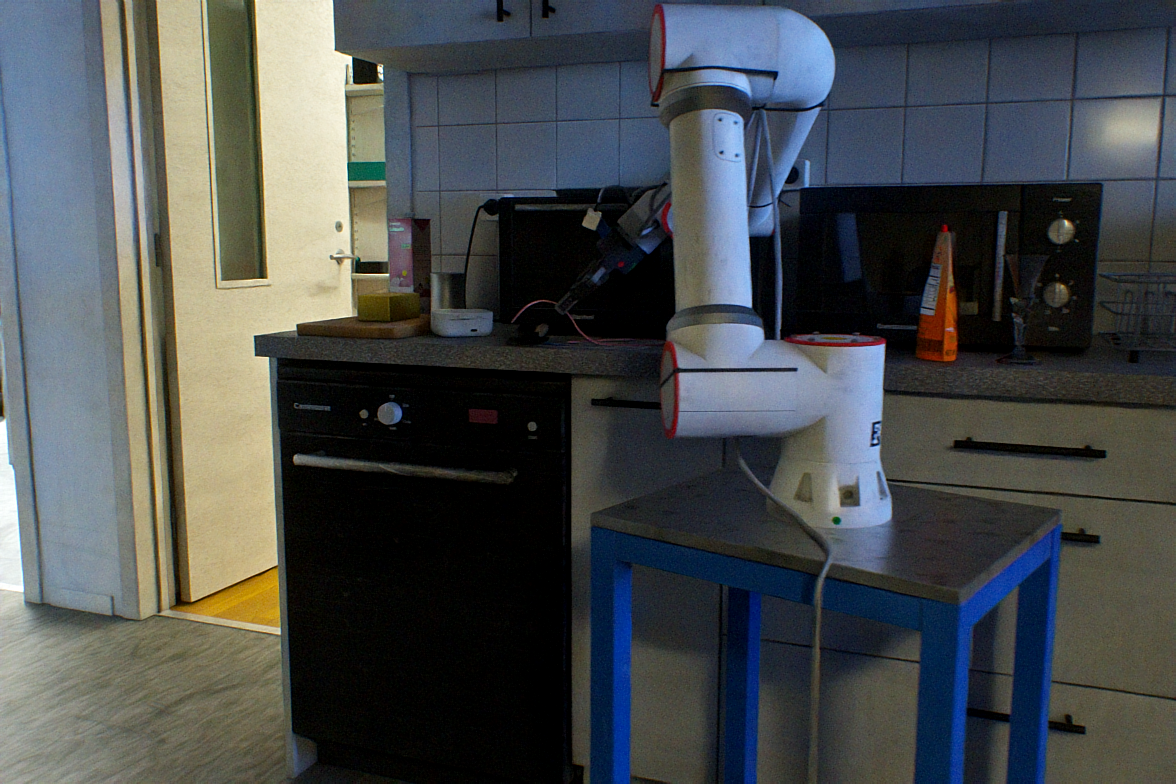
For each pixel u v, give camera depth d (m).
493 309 2.459
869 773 1.689
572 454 1.802
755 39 1.253
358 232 4.060
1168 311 1.952
